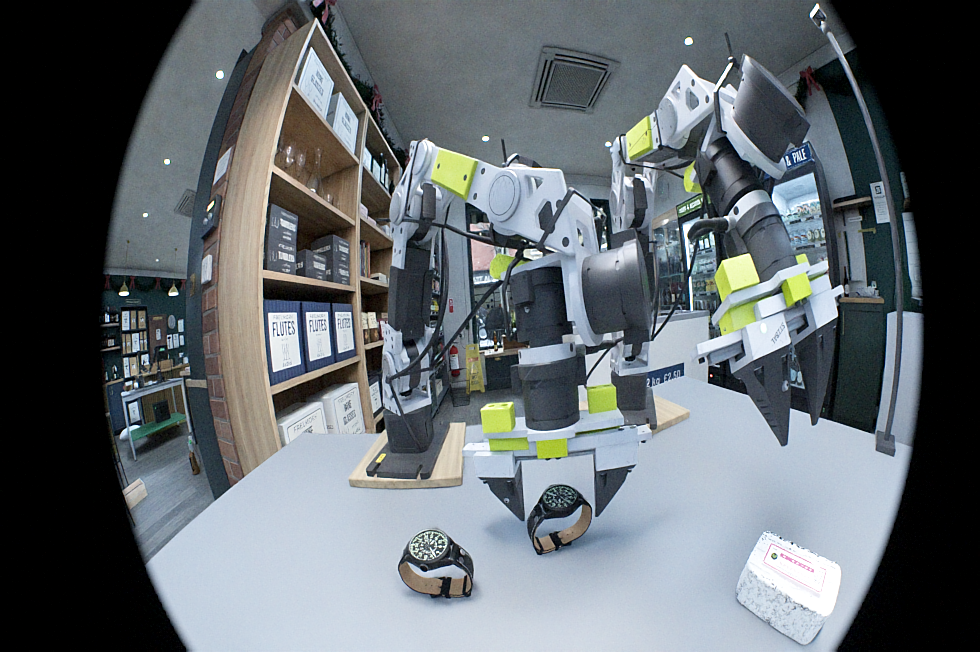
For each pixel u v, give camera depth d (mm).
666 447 366
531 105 2328
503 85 2038
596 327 193
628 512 257
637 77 1775
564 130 2844
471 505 317
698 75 1438
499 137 2935
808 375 89
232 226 441
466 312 4090
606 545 218
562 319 218
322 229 1075
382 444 464
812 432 179
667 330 1276
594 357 1232
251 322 478
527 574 202
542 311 215
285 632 70
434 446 439
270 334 552
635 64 1612
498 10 1189
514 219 209
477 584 193
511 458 228
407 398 455
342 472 371
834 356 655
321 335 879
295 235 683
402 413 390
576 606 157
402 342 409
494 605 169
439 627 142
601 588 169
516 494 236
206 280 401
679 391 583
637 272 157
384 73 1527
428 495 338
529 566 212
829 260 642
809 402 86
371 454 419
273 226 548
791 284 89
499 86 2047
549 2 1120
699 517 201
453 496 337
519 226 206
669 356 1285
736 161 127
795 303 88
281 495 256
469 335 4112
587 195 4209
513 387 240
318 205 837
